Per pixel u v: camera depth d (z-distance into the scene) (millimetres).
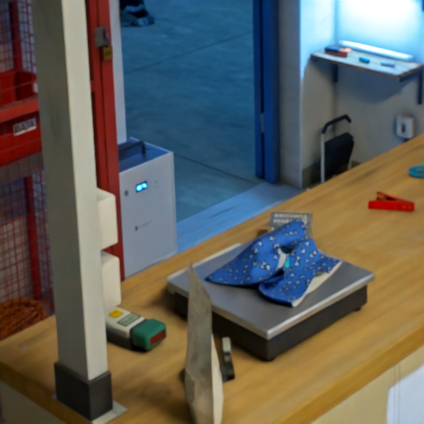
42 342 2292
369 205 2798
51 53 1857
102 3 3665
